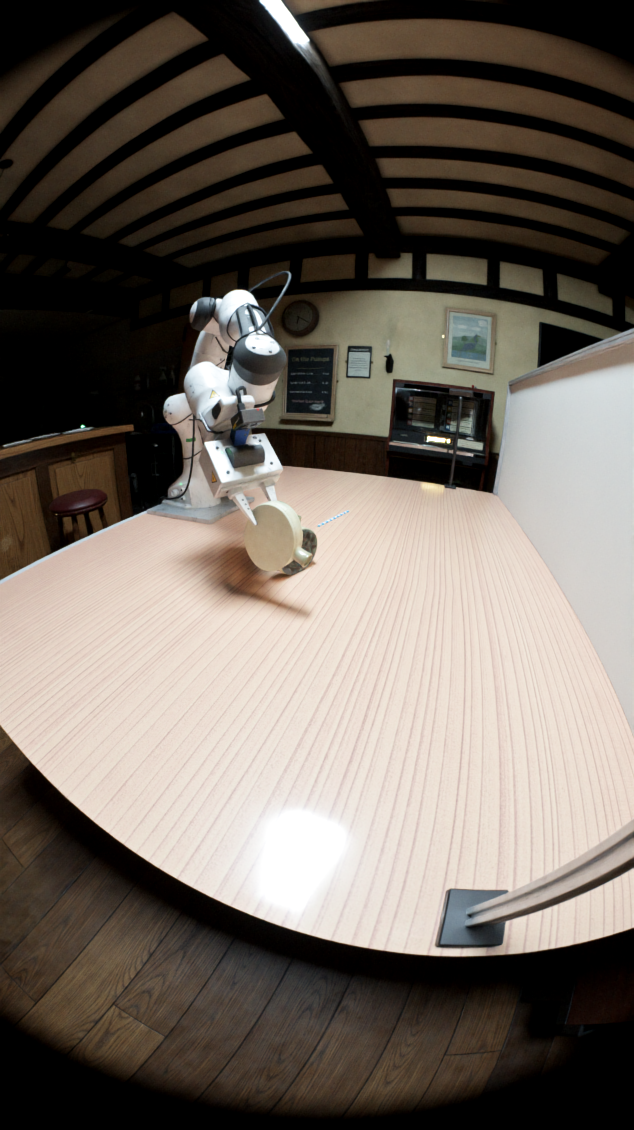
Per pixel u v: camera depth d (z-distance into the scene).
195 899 0.527
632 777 0.234
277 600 0.630
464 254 2.054
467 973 0.294
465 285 2.192
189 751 0.317
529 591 0.692
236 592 0.647
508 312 2.172
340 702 0.409
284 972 0.347
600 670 0.432
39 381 4.474
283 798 0.278
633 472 0.424
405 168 1.178
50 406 4.552
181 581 0.670
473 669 0.466
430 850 0.220
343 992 0.289
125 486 2.110
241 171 1.241
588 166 0.554
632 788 0.220
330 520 1.060
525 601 0.652
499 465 1.563
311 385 3.037
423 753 0.333
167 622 0.537
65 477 1.620
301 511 1.145
